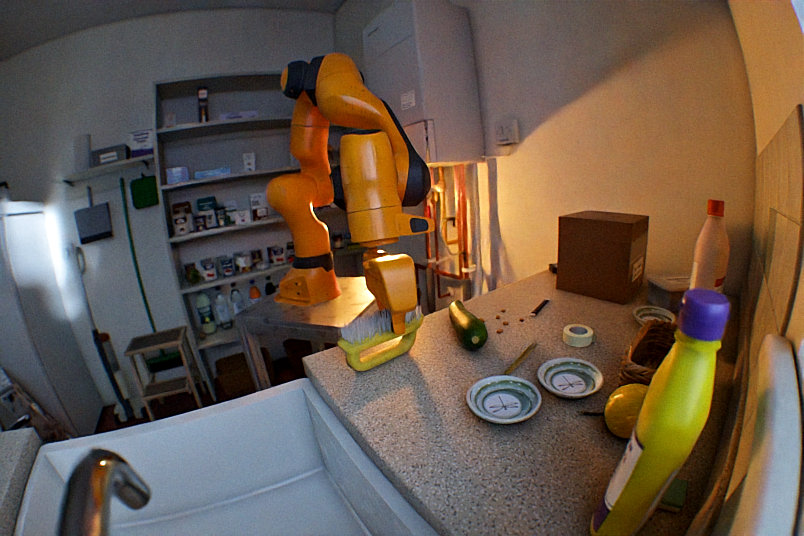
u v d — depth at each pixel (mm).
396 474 301
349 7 1783
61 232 1282
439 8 977
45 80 948
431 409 402
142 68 1366
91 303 1468
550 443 310
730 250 553
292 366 2130
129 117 1412
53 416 922
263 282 2138
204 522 412
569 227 710
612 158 805
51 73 961
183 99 1587
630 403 267
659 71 589
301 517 457
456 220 1468
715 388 303
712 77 464
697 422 122
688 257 668
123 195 1464
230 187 1895
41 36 752
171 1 1225
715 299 129
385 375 490
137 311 1667
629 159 760
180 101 1579
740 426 175
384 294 458
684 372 137
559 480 257
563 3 736
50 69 945
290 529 428
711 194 573
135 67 1336
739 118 440
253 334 924
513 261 1240
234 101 1777
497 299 754
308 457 561
